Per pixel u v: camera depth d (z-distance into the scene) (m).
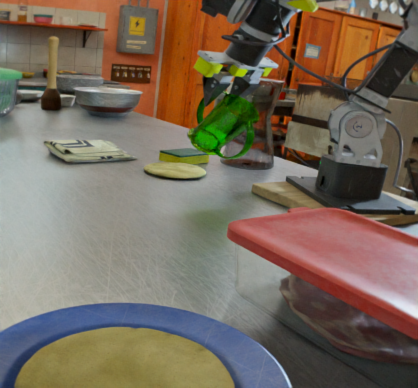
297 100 3.093
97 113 1.460
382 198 0.693
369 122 0.633
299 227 0.400
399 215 0.641
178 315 0.340
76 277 0.411
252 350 0.305
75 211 0.582
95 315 0.330
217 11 0.647
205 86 0.696
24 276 0.402
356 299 0.283
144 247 0.492
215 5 0.635
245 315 0.375
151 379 0.260
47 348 0.278
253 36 0.641
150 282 0.416
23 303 0.359
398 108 2.471
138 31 4.246
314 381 0.298
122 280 0.415
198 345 0.299
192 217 0.601
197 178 0.803
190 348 0.295
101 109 1.436
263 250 0.347
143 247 0.492
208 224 0.580
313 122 2.984
